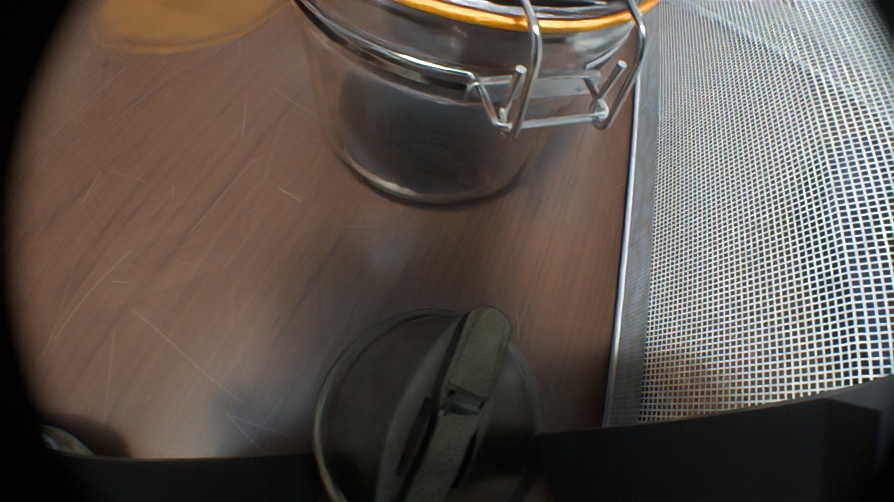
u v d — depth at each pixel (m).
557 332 0.134
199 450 0.099
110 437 0.095
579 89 0.086
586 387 0.129
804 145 0.208
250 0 0.163
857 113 0.242
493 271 0.138
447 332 0.094
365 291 0.126
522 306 0.135
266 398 0.108
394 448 0.082
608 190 0.163
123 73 0.138
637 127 0.174
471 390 0.073
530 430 0.096
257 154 0.137
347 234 0.132
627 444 0.060
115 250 0.114
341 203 0.136
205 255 0.120
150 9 0.151
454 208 0.144
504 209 0.149
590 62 0.087
